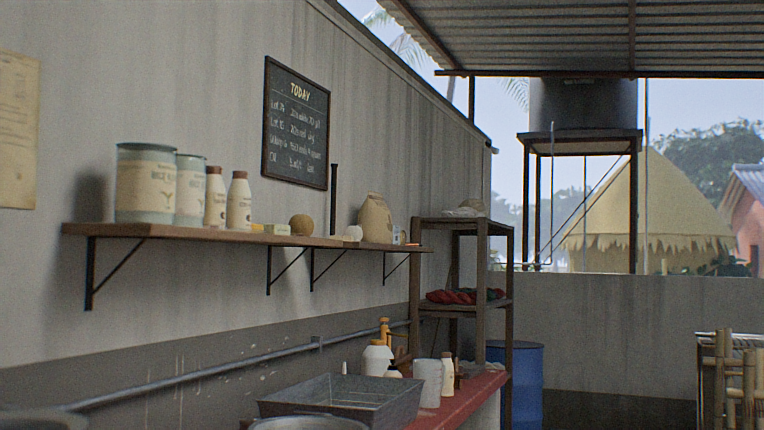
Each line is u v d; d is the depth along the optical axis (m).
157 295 1.892
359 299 3.287
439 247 4.646
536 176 7.101
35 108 1.505
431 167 4.453
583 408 5.794
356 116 3.241
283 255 2.569
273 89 2.473
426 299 4.357
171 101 1.945
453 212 4.121
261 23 2.412
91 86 1.661
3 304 1.435
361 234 2.876
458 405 2.730
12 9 1.454
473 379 3.337
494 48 5.665
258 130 2.395
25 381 1.488
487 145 5.931
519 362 4.975
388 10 4.986
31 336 1.501
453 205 5.004
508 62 6.042
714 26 4.750
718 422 3.634
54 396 1.561
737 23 4.695
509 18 4.937
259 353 2.408
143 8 1.835
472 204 4.646
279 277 2.541
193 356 2.048
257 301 2.393
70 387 1.605
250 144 2.345
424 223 4.018
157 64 1.888
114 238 1.735
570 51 5.594
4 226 1.436
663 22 4.749
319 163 2.838
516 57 5.913
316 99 2.809
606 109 6.166
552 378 5.878
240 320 2.290
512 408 4.768
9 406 1.425
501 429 4.961
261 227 2.136
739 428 5.460
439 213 4.642
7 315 1.444
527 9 4.711
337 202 3.037
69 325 1.600
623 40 5.195
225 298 2.205
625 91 6.244
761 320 5.459
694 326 5.591
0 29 1.427
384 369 2.842
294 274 2.654
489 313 6.060
